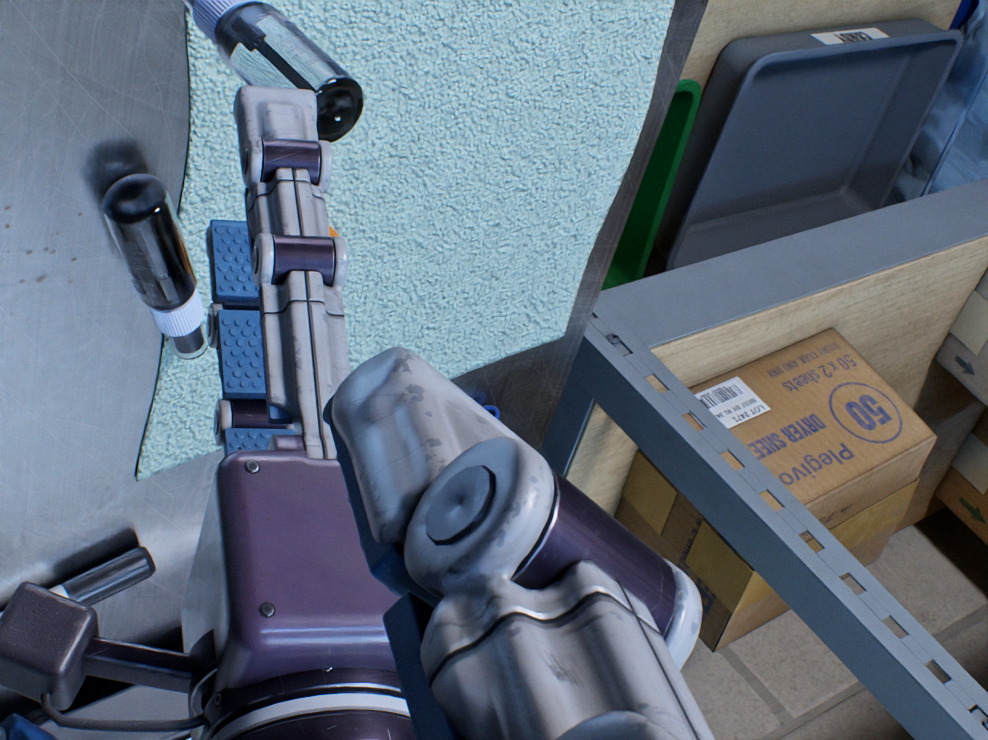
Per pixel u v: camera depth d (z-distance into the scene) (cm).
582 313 96.0
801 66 170.1
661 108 86.9
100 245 67.8
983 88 224.9
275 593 39.7
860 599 95.1
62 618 41.8
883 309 128.6
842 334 126.8
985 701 91.2
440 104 75.4
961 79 195.8
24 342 68.7
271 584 39.9
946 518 177.7
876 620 94.1
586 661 13.1
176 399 77.6
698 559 115.4
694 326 111.7
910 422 118.4
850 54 174.7
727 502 100.4
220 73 65.4
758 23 160.5
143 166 66.3
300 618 39.5
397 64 71.7
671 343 110.1
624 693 12.6
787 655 155.9
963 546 174.9
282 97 51.2
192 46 63.4
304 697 40.3
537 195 85.1
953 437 161.4
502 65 76.2
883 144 188.6
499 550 13.8
